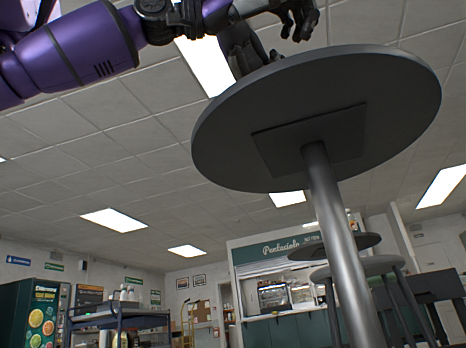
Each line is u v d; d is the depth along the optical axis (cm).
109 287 785.6
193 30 68.9
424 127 89.9
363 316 66.8
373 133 88.8
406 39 287.5
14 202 459.7
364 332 65.5
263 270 763.1
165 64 273.8
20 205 470.8
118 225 596.3
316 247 213.4
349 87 69.5
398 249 746.1
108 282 786.7
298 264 747.4
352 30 269.8
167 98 311.8
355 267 71.3
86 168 406.7
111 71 66.5
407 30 278.3
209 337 938.0
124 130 347.1
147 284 946.7
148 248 767.7
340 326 667.8
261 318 688.9
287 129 79.4
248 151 87.9
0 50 82.9
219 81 298.6
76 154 374.7
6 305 496.3
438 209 828.4
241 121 75.0
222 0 66.6
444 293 296.6
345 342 654.0
